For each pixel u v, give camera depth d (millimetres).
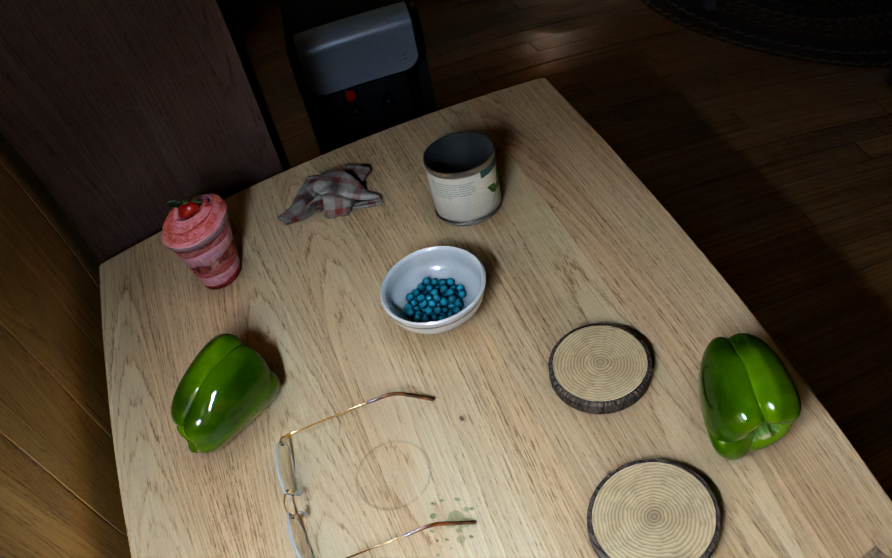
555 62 2118
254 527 625
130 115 711
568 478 638
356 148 847
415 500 633
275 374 664
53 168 709
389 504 632
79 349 724
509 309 719
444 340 705
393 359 697
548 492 633
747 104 1999
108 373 711
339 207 788
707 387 612
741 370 594
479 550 612
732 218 1775
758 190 1823
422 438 659
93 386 736
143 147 754
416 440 658
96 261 871
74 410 662
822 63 2119
